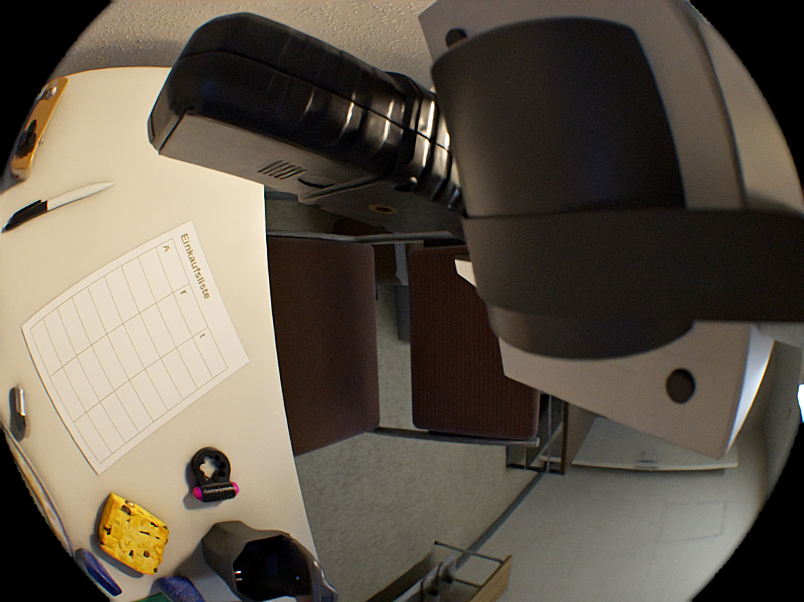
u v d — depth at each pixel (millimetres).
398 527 1738
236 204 375
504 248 56
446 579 1802
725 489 1913
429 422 838
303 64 74
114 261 275
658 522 1988
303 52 74
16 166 142
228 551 289
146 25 221
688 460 2393
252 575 340
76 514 202
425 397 840
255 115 72
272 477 401
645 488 2503
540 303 54
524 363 94
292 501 419
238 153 88
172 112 66
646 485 2541
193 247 339
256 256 396
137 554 236
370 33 362
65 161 219
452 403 812
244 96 68
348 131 85
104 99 239
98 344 261
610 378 70
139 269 295
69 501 200
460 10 67
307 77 75
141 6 180
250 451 382
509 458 2673
